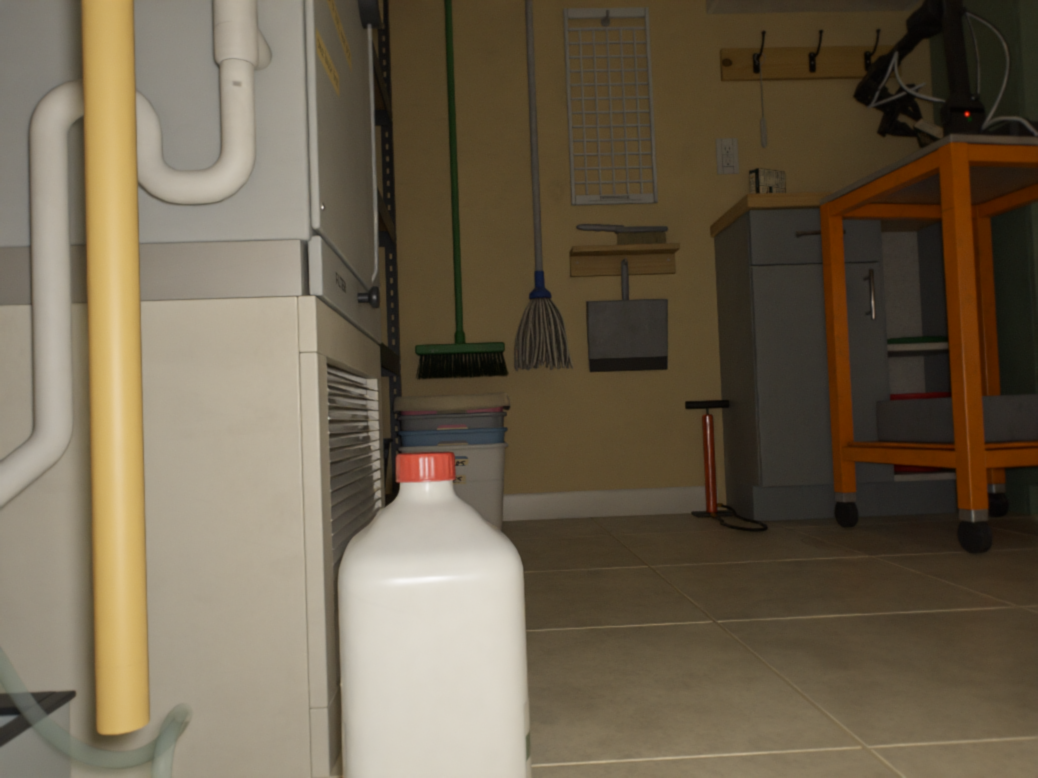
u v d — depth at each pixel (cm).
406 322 248.3
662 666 97.0
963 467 163.1
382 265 248.6
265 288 70.5
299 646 69.6
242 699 69.2
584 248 242.8
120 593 37.2
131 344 38.0
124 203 38.1
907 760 68.6
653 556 174.2
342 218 84.5
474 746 50.3
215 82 71.0
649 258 250.2
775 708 81.8
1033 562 151.9
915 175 174.7
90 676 68.8
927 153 170.8
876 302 220.7
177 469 69.7
